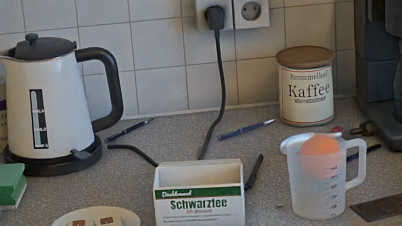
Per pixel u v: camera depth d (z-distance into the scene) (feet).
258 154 7.018
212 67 7.649
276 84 7.741
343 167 6.763
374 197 6.370
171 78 7.644
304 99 7.301
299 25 7.613
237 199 6.070
